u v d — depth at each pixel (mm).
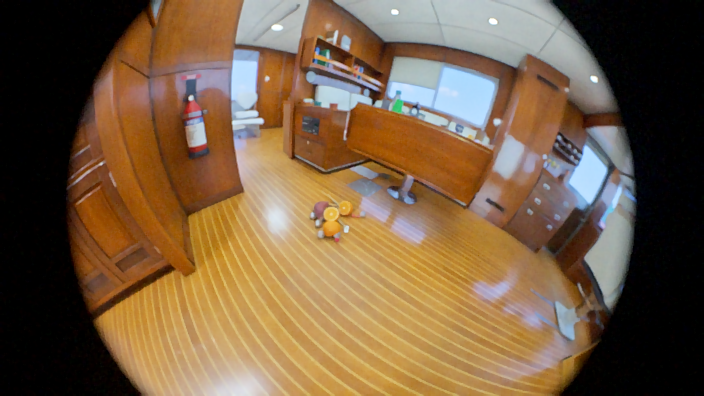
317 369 316
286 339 384
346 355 376
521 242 1136
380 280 676
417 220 1140
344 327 469
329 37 997
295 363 317
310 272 649
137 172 182
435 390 239
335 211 931
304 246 765
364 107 957
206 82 436
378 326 487
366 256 787
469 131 1443
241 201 936
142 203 197
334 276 657
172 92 307
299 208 1007
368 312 535
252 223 804
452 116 1587
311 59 985
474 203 1444
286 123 1598
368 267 730
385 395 248
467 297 607
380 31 1273
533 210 939
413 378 298
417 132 791
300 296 543
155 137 330
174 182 538
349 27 1076
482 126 1375
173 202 494
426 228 1075
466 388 208
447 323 492
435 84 1504
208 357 209
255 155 1658
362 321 499
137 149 178
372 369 336
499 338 365
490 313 504
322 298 557
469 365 297
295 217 929
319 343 400
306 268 662
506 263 839
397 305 573
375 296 603
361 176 1614
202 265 492
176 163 512
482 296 605
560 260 811
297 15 948
